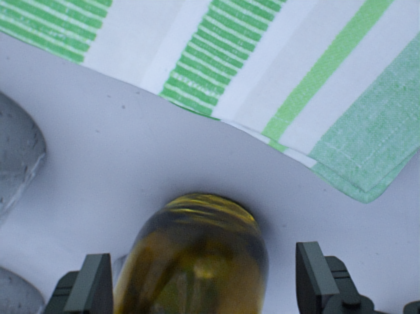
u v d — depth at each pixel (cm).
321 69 26.1
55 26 25.8
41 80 31.3
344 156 28.6
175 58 26.8
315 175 32.4
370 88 26.2
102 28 26.1
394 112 26.4
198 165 33.6
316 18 24.4
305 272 18.3
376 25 24.0
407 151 27.2
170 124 31.8
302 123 28.2
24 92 32.2
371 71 25.6
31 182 37.8
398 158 27.6
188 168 34.0
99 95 31.3
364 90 26.3
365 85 26.1
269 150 31.7
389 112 26.5
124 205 37.6
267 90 27.5
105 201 37.7
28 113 33.3
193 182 34.8
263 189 34.0
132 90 30.6
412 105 25.7
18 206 40.0
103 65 26.8
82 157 35.1
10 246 43.8
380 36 24.3
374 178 28.4
